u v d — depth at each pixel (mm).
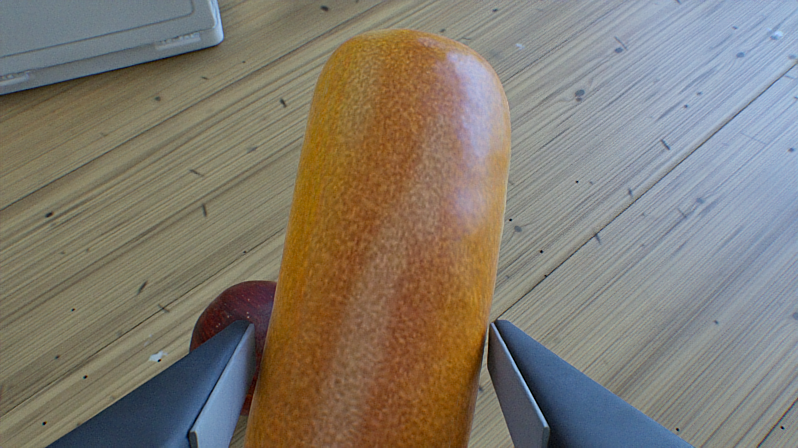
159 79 490
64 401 340
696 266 374
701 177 413
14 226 411
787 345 342
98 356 355
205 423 104
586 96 461
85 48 465
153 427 98
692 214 396
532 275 374
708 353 342
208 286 379
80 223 411
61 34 450
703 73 470
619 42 494
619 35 499
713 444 314
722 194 404
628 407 107
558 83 470
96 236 404
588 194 408
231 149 444
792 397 326
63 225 410
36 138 458
